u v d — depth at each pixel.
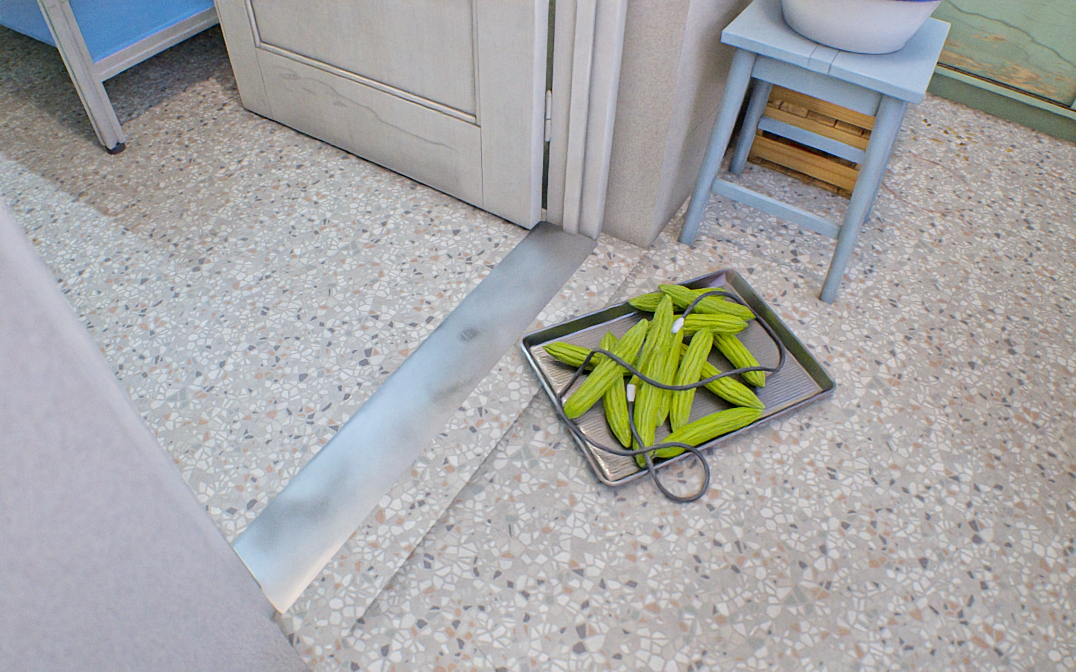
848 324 1.255
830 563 0.954
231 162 1.566
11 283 0.326
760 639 0.886
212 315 1.251
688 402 1.094
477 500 1.019
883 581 0.935
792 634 0.889
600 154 1.237
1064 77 1.605
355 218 1.431
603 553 0.967
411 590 0.928
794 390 1.152
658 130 1.179
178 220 1.430
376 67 1.359
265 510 0.999
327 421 1.105
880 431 1.101
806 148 1.561
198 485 1.024
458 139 1.345
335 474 1.037
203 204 1.465
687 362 1.119
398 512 1.004
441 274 1.324
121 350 1.195
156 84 1.818
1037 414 1.124
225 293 1.288
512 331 1.226
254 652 0.695
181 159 1.577
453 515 1.002
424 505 1.012
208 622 0.601
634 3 1.047
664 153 1.205
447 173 1.428
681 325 1.161
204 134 1.646
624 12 1.056
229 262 1.344
